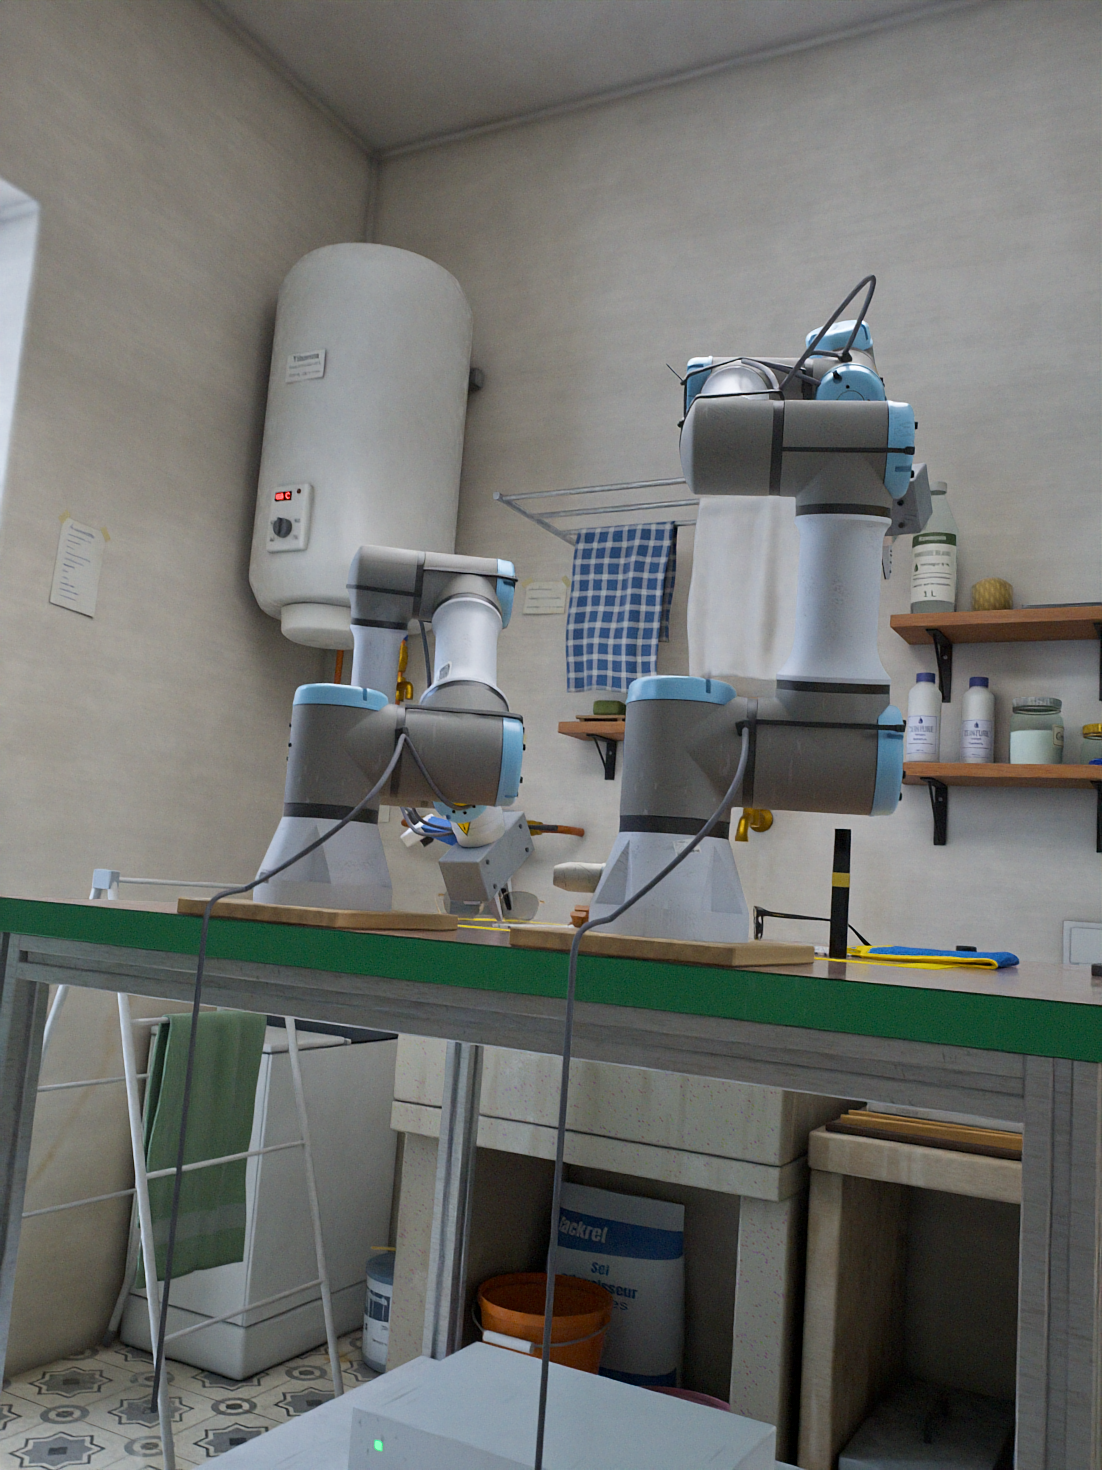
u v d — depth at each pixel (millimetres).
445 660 1263
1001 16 2501
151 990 1136
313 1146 2506
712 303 2714
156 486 2581
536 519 2550
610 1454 1264
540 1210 2468
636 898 895
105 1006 2470
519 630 2826
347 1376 2394
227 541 2764
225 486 2758
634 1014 905
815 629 973
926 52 2565
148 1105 2074
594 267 2872
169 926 1123
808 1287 1856
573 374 2857
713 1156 1883
